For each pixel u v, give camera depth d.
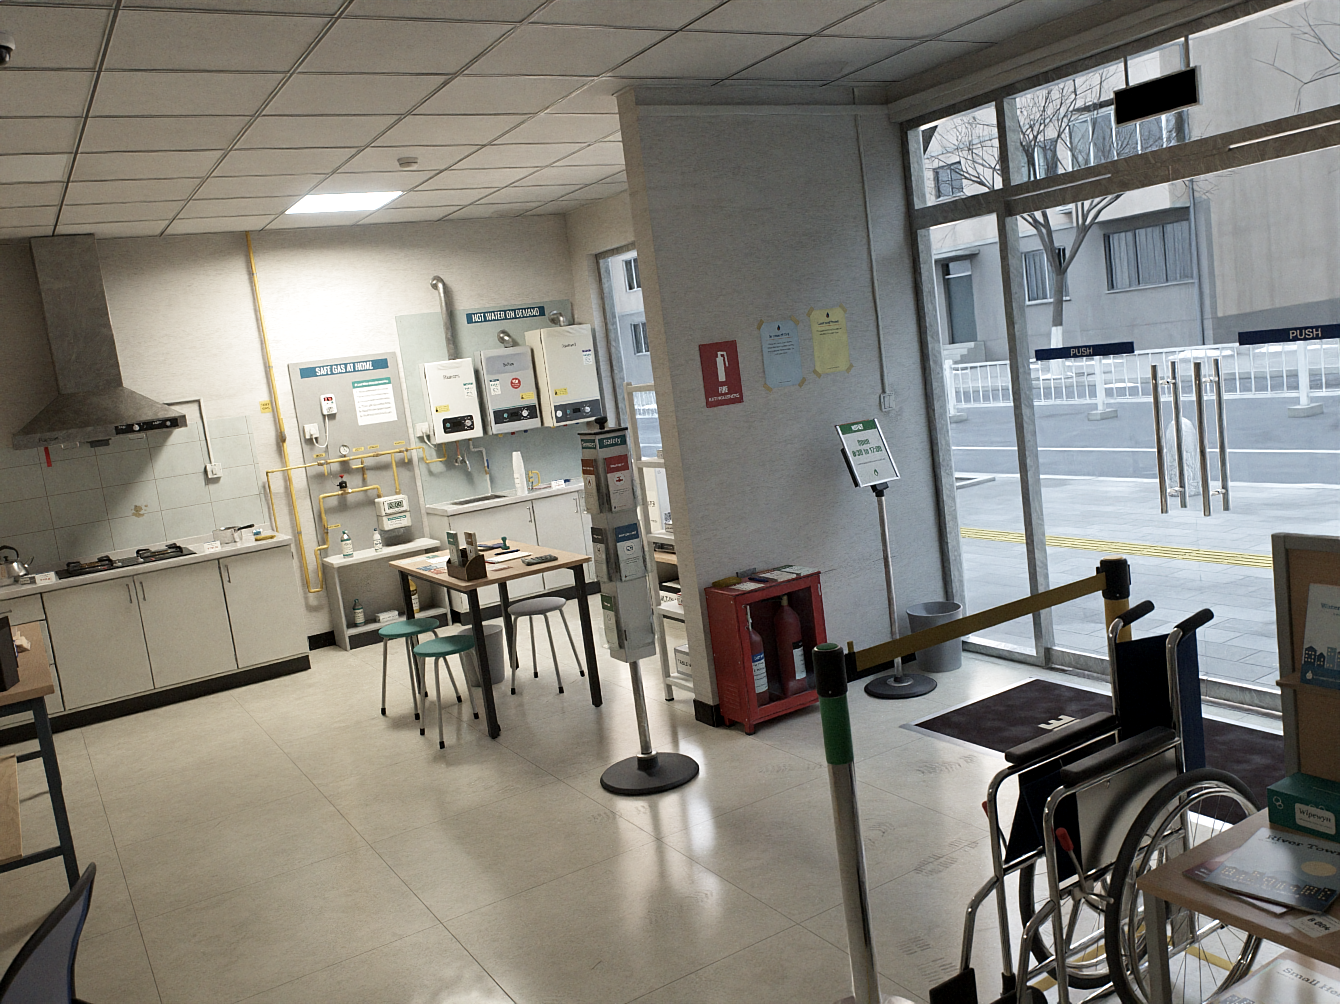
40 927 1.865
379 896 3.774
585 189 7.323
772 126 5.039
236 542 7.001
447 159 5.728
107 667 6.421
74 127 4.194
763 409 5.080
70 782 5.421
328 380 7.545
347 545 7.426
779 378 5.116
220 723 6.102
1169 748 2.719
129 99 3.921
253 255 7.284
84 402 6.498
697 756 4.683
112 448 6.902
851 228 5.297
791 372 5.150
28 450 6.671
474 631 5.182
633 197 4.821
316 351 7.516
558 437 8.439
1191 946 2.887
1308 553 2.387
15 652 4.321
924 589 5.638
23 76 3.518
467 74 4.161
